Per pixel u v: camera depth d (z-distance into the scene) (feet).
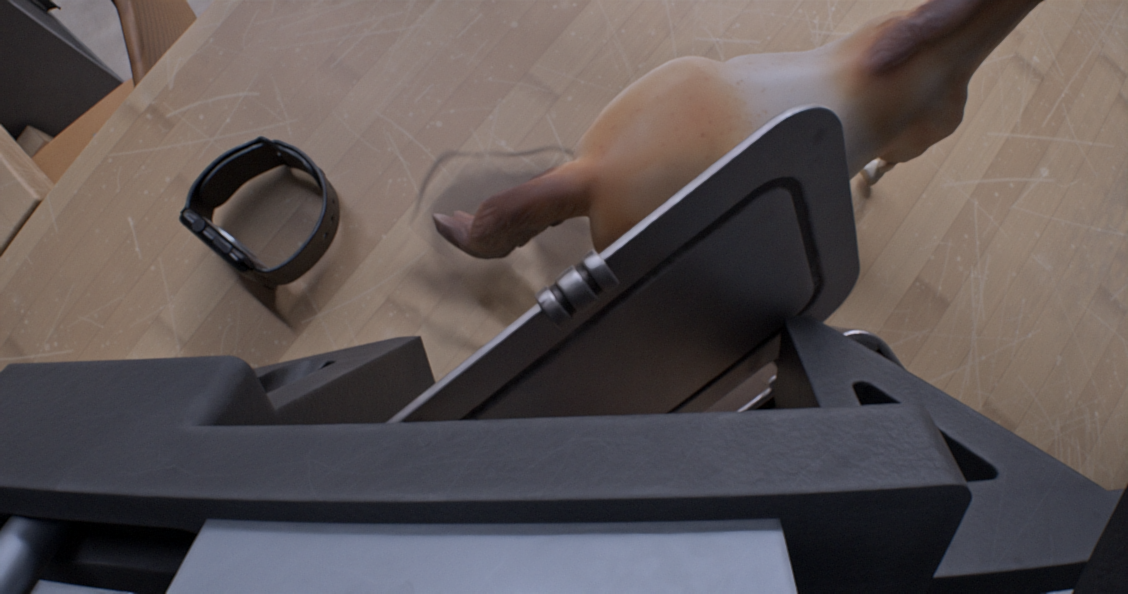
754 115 0.520
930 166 0.946
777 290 0.279
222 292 0.929
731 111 0.517
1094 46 0.974
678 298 0.247
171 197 0.950
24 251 0.942
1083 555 0.173
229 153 0.866
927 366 0.906
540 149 0.950
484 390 0.229
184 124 0.966
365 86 0.970
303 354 0.916
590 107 0.962
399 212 0.943
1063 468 0.202
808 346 0.281
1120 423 0.891
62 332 0.924
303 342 0.919
